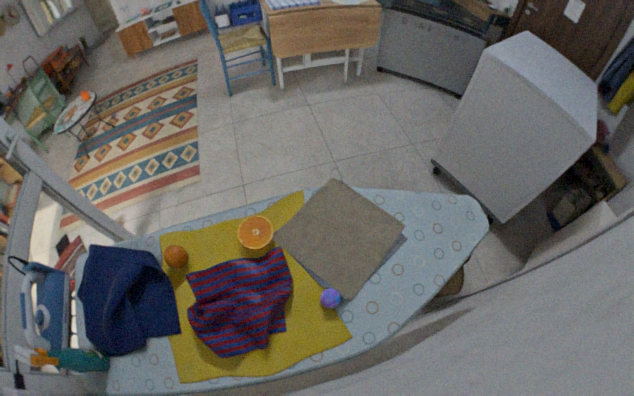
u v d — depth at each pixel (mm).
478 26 1556
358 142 1762
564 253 534
